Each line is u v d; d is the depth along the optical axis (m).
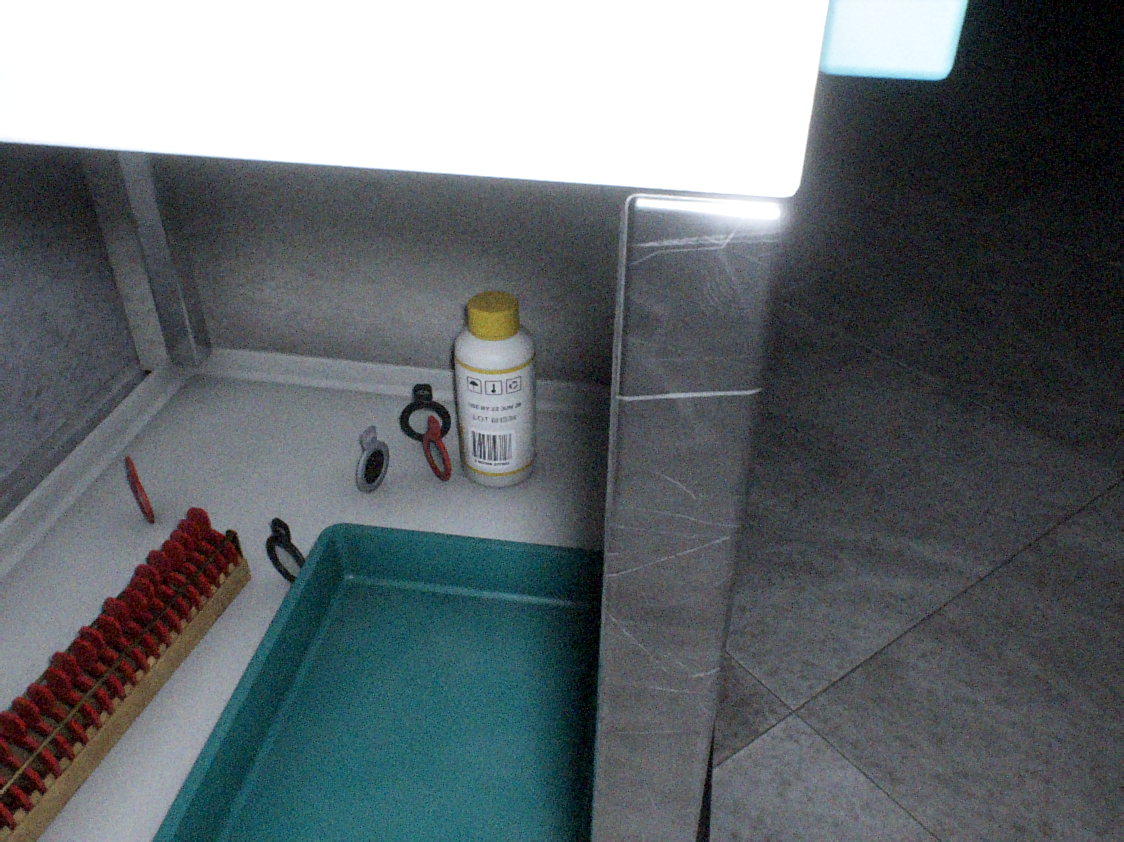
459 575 0.577
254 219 0.740
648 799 0.213
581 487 0.673
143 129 0.140
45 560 0.606
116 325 0.839
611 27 0.121
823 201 1.458
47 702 0.459
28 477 0.725
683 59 0.122
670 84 0.124
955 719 0.667
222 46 0.131
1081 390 1.022
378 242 0.734
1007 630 0.736
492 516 0.646
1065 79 2.048
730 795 0.615
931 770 0.633
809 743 0.649
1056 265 1.279
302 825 0.453
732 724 0.661
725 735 0.653
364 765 0.480
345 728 0.498
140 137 0.141
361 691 0.518
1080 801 0.615
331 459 0.696
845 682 0.693
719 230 0.135
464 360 0.617
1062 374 1.048
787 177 0.129
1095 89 1.987
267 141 0.138
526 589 0.575
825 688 0.689
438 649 0.543
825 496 0.869
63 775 0.459
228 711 0.463
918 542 0.819
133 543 0.620
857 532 0.828
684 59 0.122
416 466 0.691
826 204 1.448
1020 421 0.972
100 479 0.674
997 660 0.711
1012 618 0.747
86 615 0.567
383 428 0.729
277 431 0.725
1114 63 2.164
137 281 0.792
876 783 0.625
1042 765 0.637
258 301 0.783
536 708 0.510
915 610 0.753
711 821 0.600
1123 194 1.496
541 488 0.671
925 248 1.319
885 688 0.689
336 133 0.136
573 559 0.559
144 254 0.711
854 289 1.213
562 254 0.713
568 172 0.133
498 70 0.127
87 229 0.787
